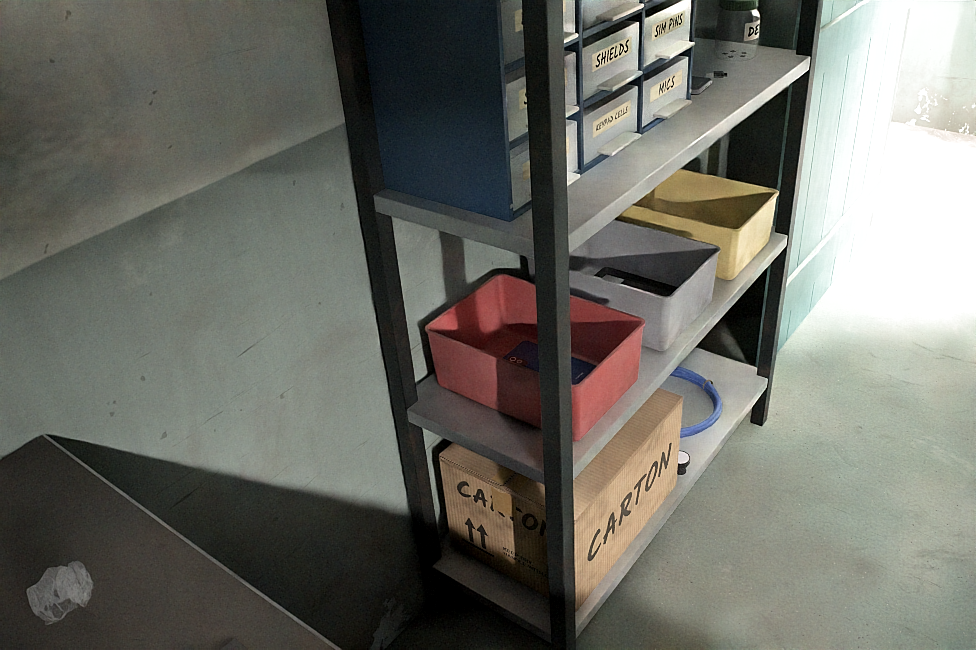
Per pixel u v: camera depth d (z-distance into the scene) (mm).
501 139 951
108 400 911
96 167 824
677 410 1498
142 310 914
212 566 692
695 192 1713
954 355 2120
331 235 1113
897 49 2252
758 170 2382
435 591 1530
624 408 1263
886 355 2142
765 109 2288
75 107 789
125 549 714
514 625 1542
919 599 1518
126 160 848
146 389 948
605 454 1388
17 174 763
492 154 970
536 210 936
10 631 646
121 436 938
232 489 1100
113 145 831
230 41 904
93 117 806
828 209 2152
